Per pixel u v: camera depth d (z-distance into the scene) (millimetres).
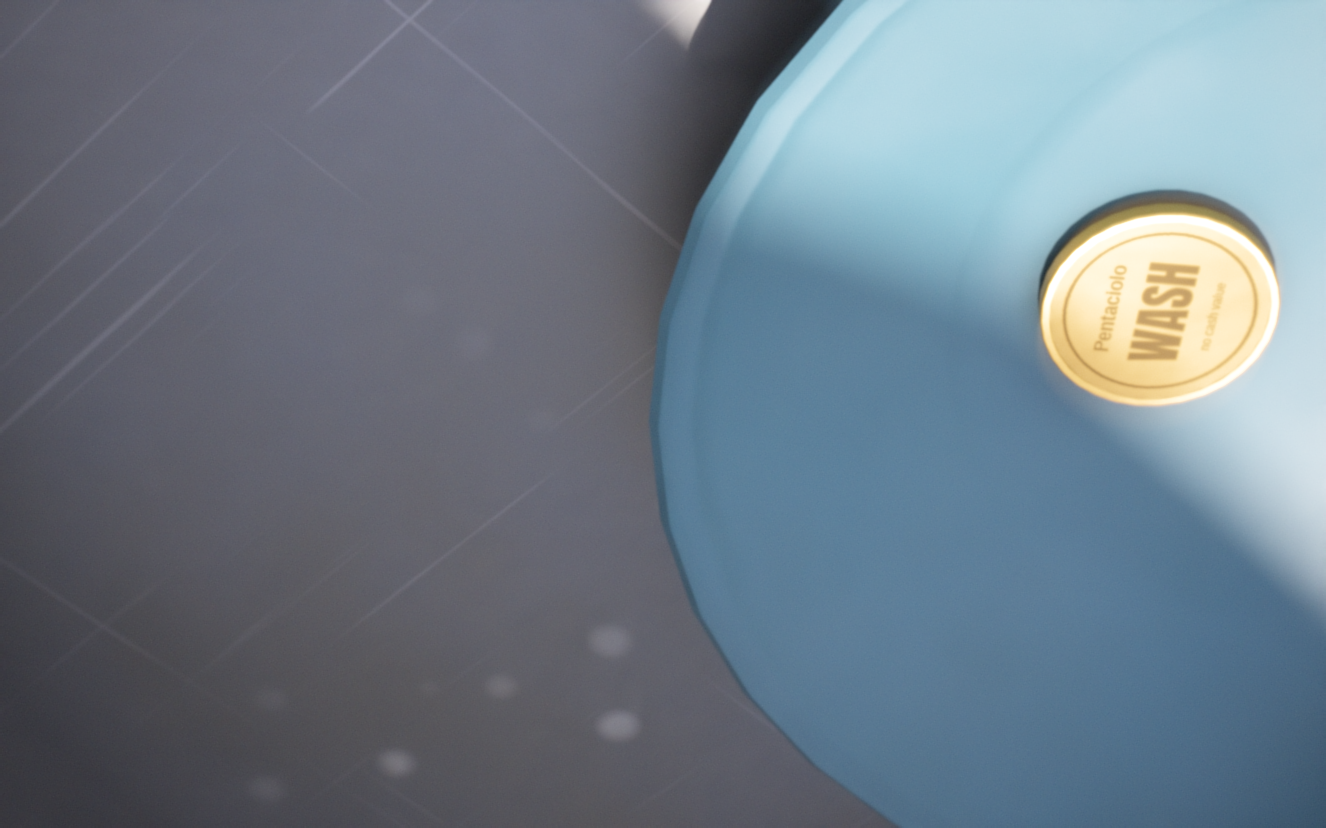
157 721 342
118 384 309
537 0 278
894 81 265
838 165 272
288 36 281
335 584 328
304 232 296
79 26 280
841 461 300
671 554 325
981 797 324
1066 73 275
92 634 333
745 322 282
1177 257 291
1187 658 325
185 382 309
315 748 345
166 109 286
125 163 290
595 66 283
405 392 310
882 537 308
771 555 302
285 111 287
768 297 281
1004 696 321
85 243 297
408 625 332
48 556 325
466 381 309
